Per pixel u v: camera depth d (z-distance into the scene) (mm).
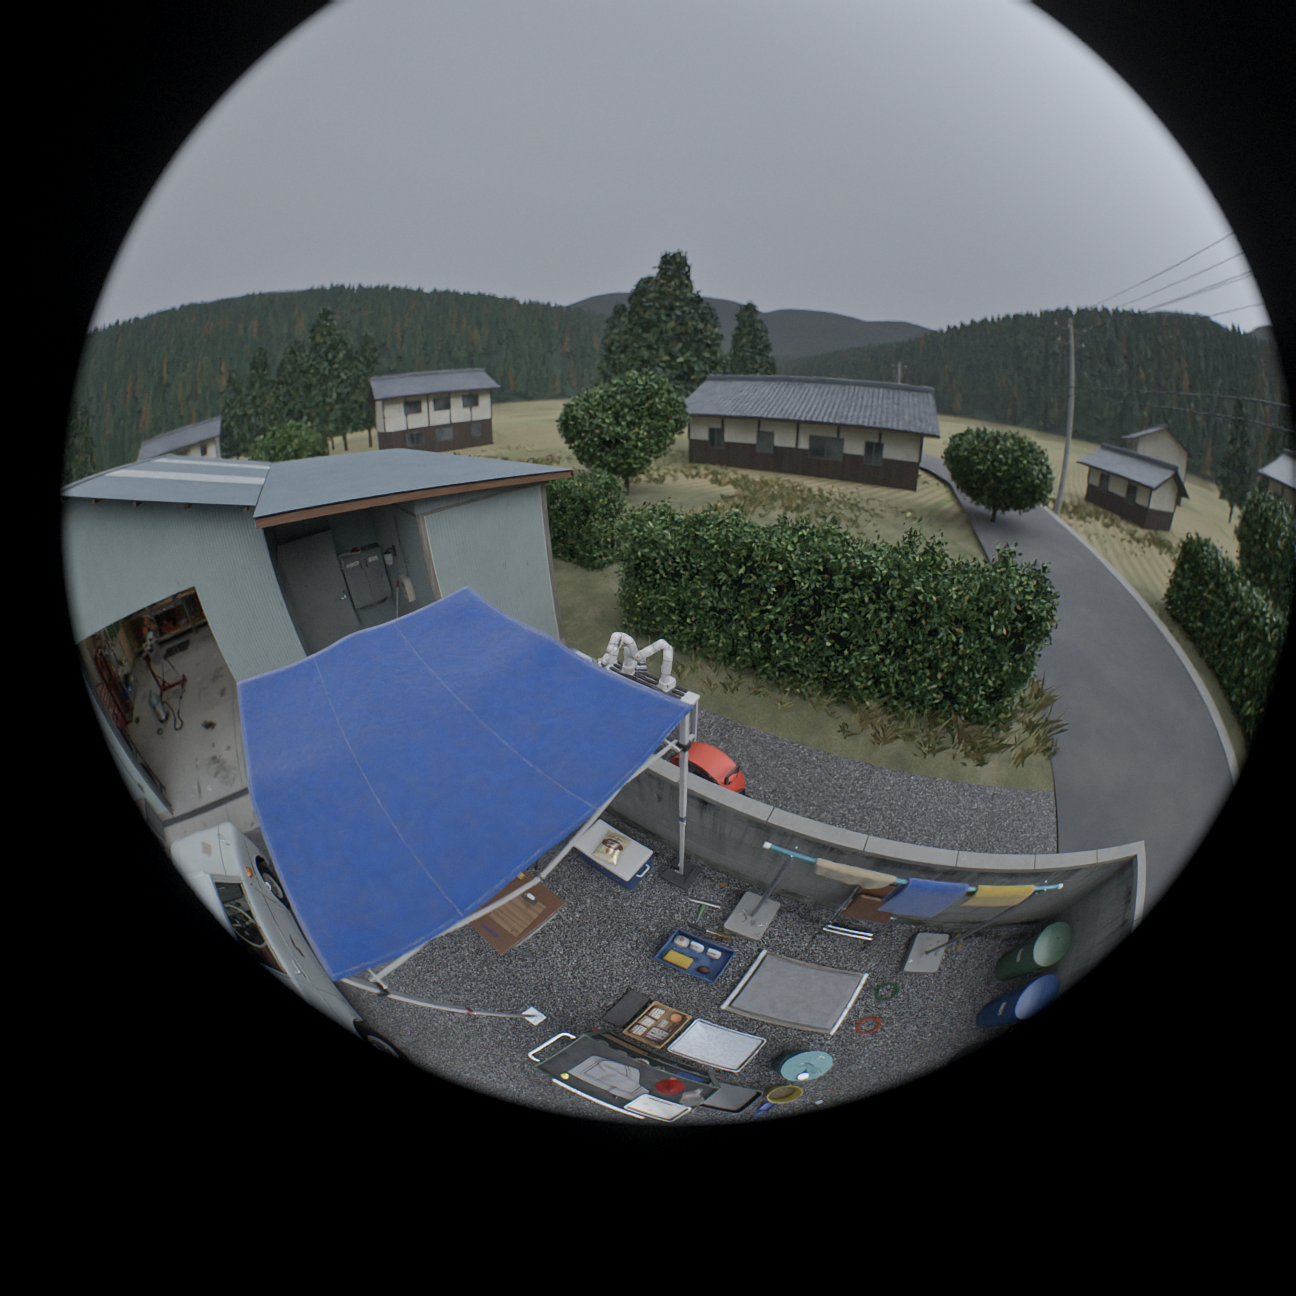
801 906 1720
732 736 3657
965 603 3102
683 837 1866
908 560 3581
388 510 3806
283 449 9294
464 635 1989
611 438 12441
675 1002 952
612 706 1548
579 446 12595
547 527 4700
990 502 10220
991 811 2041
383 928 347
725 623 4854
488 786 1059
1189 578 2965
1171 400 44739
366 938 270
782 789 2933
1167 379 44006
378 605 4656
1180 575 3373
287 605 2454
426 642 1873
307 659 1410
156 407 31589
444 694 1507
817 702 3964
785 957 1266
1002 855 976
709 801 1874
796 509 11752
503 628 2067
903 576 3407
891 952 1077
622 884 1935
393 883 541
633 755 1270
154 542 912
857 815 2503
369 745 1082
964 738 2927
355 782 875
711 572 4735
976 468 9586
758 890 1926
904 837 2137
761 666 4501
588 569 7683
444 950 999
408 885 559
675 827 2195
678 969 1224
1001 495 9353
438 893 572
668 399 12727
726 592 4737
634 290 27026
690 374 26314
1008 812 1934
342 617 4001
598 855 1995
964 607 3059
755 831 1759
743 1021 745
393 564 4236
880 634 3582
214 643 3031
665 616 5230
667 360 25766
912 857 1228
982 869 963
